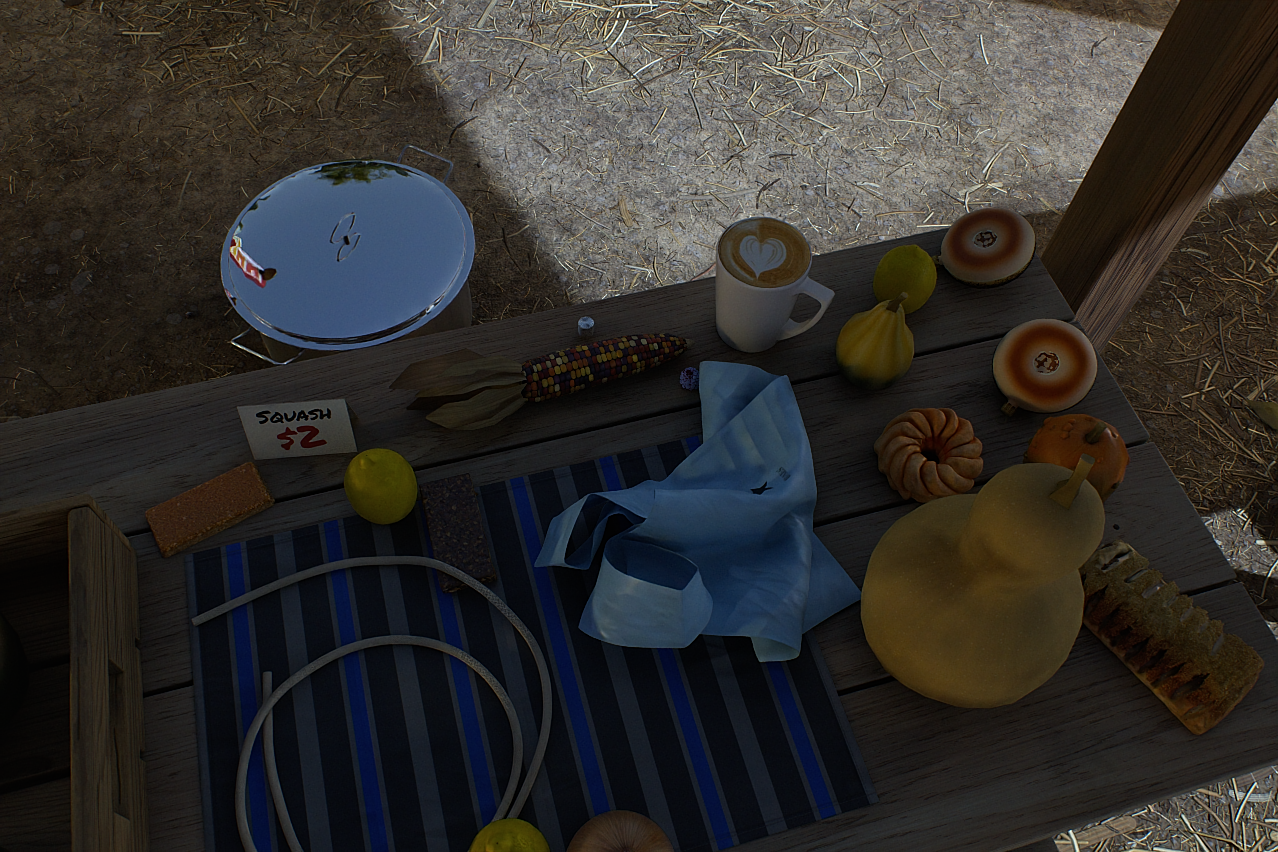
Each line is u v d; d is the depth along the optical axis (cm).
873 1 240.7
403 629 86.3
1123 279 136.2
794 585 85.6
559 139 214.4
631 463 95.1
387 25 231.0
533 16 234.1
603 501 91.9
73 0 231.5
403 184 176.2
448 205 174.6
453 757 81.1
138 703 81.5
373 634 86.0
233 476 92.1
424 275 166.2
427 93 220.2
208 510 90.4
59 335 185.2
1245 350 191.9
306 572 87.9
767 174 211.1
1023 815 80.3
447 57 226.2
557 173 209.4
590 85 223.0
